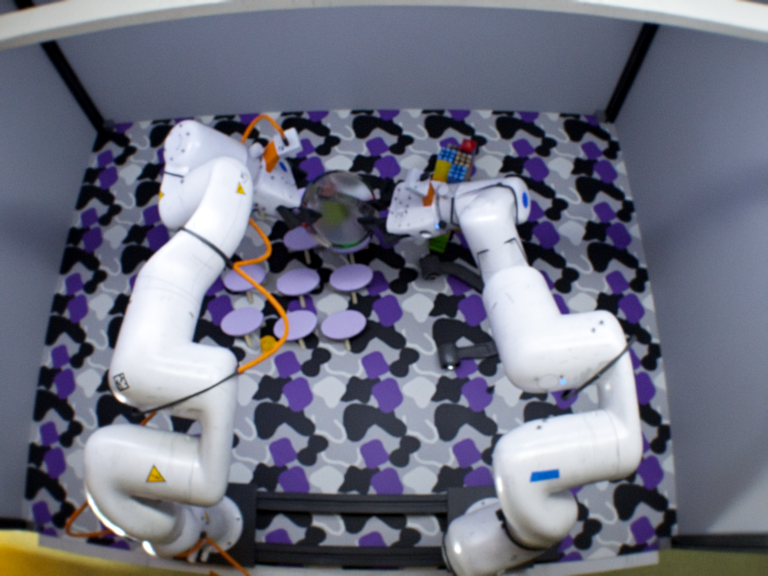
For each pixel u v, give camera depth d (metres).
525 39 1.277
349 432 1.201
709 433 0.992
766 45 0.756
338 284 1.278
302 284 1.280
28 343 1.224
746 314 0.883
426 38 1.291
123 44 1.272
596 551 1.075
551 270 1.337
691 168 1.080
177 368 0.567
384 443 1.190
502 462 0.574
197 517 0.877
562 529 0.595
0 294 1.114
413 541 1.105
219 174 0.673
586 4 0.388
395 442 1.190
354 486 1.155
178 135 0.731
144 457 0.580
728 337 0.944
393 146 1.492
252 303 1.323
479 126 1.513
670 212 1.192
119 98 1.463
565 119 1.520
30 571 1.858
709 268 1.021
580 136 1.495
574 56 1.317
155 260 0.631
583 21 1.204
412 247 1.371
